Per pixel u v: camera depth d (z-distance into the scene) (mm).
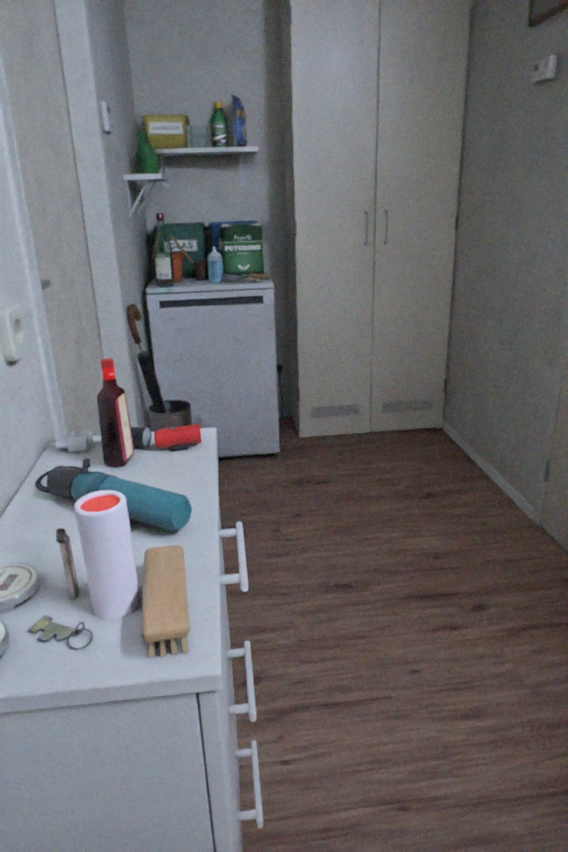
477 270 2651
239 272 2729
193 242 2766
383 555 2107
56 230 1572
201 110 2824
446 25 2510
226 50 2747
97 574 602
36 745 558
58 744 561
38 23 1521
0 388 889
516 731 1407
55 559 729
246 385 2717
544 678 1557
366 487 2594
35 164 1419
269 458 2906
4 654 577
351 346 2971
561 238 1988
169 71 2750
